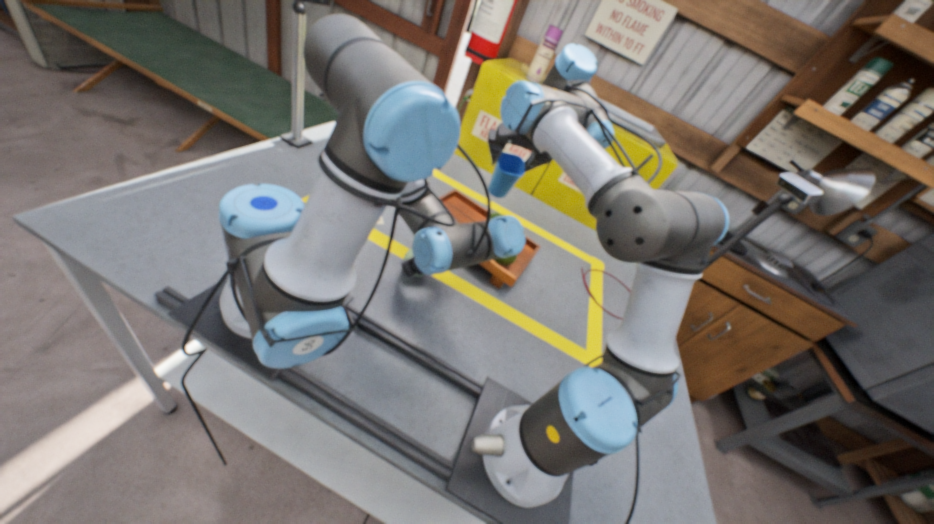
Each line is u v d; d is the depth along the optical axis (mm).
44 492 788
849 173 1140
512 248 453
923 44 960
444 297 678
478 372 578
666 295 372
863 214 1389
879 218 1434
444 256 393
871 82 1084
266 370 431
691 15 1279
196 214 599
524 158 1371
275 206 376
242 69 1958
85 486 822
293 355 324
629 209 298
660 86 1469
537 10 1479
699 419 1805
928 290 1233
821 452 1679
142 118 1910
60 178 1428
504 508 416
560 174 1354
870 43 1111
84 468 844
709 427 1789
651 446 598
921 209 1336
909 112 1092
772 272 1365
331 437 920
